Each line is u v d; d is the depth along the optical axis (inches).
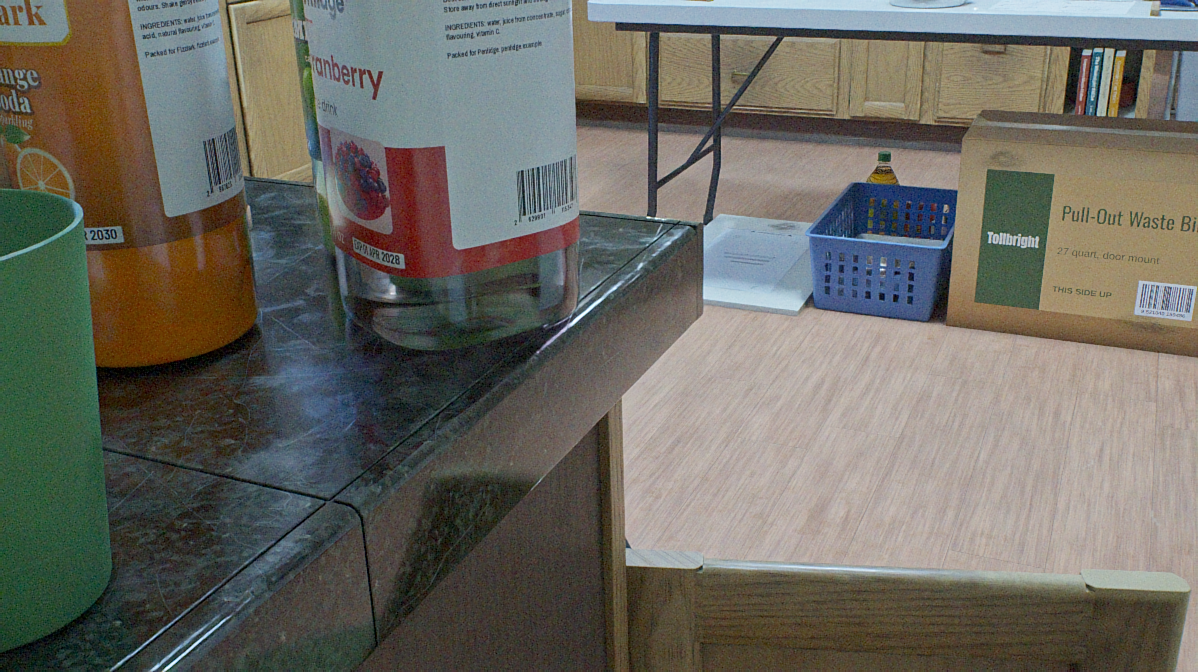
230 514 14.44
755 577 27.49
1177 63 174.68
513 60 17.51
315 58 18.34
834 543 78.74
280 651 13.40
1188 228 100.78
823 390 100.41
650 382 102.92
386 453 15.80
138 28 16.67
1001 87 163.79
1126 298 104.93
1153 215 101.55
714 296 119.95
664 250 23.29
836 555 77.42
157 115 17.17
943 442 91.26
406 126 17.15
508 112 17.72
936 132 173.08
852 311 116.13
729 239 136.73
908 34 104.65
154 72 16.97
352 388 17.70
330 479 15.16
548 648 24.47
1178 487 84.05
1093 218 103.66
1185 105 151.92
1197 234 100.66
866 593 27.28
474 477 17.09
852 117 174.62
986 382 100.91
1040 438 91.39
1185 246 101.39
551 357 18.95
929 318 113.56
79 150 16.96
